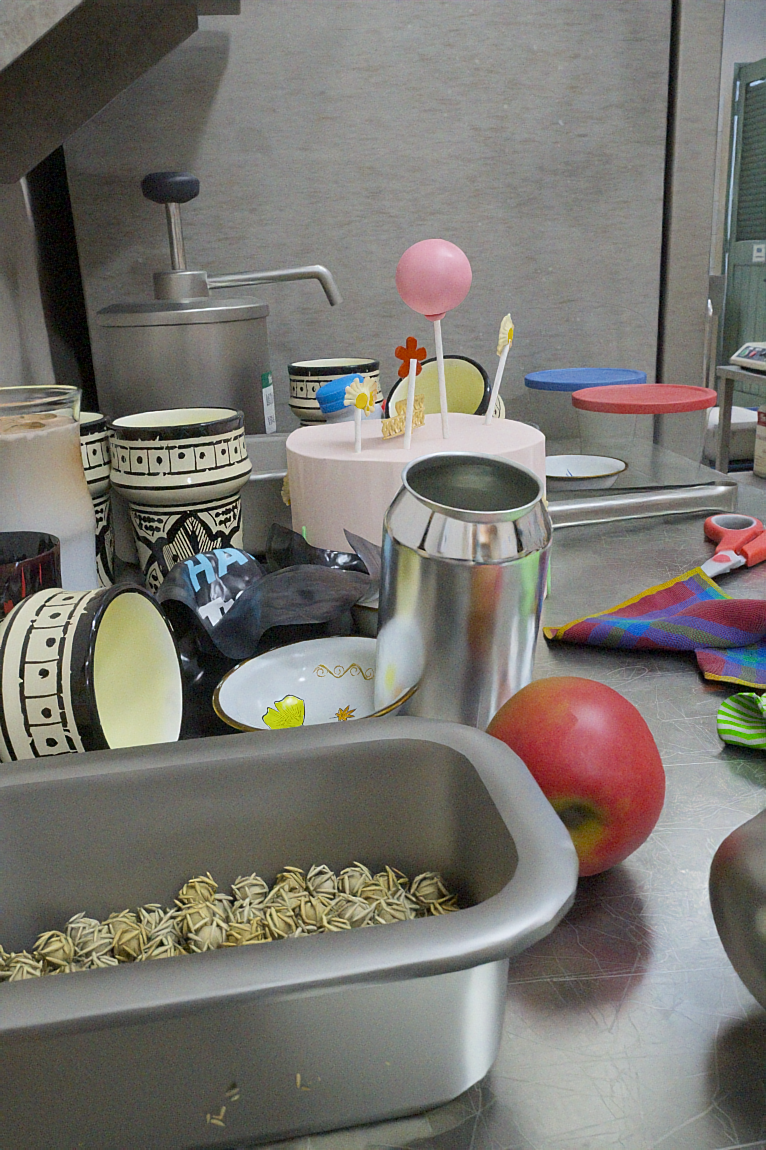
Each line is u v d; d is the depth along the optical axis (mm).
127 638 400
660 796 299
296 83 955
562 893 207
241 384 838
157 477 534
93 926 267
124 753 276
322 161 981
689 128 1023
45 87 844
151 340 805
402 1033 214
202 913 257
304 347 1035
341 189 992
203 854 277
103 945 261
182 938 261
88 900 275
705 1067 241
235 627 438
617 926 292
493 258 1034
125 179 960
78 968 253
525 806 240
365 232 1008
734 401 6185
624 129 1012
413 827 284
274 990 185
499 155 1003
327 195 991
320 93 961
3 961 263
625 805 287
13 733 334
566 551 661
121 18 836
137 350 812
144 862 275
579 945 285
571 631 494
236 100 953
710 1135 222
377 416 703
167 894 279
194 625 422
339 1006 208
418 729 282
